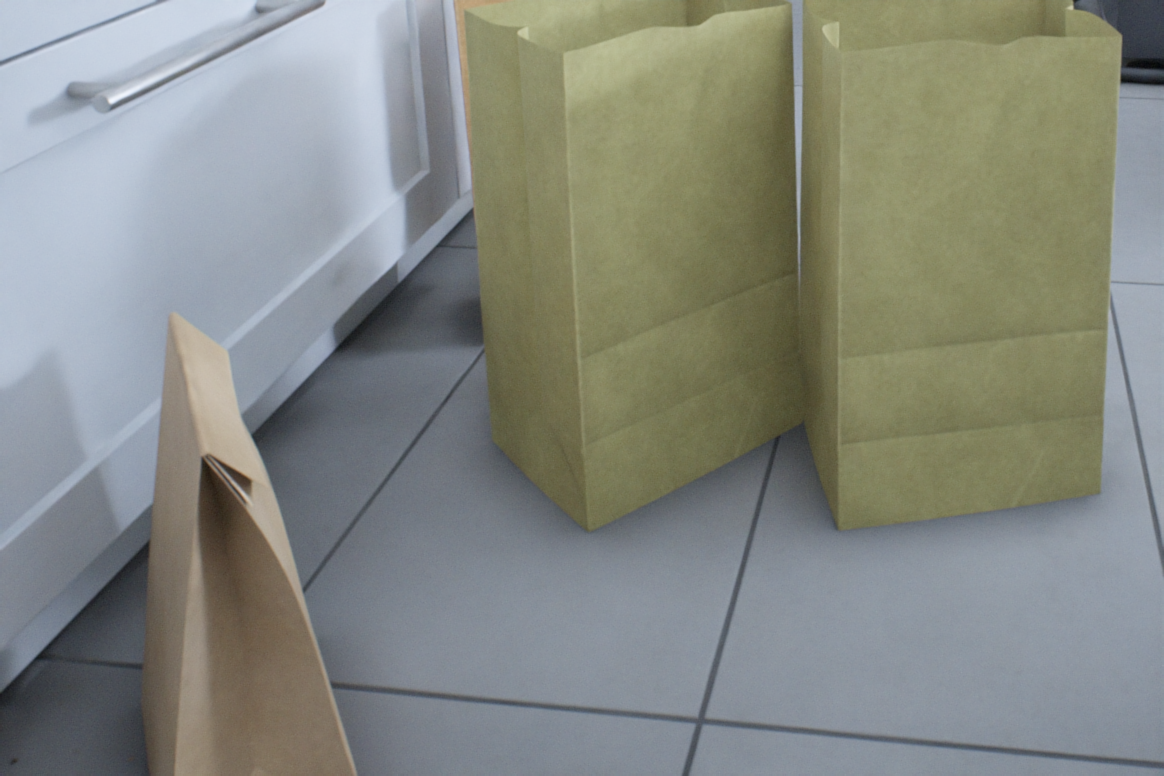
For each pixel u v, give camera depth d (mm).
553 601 855
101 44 742
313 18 995
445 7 1221
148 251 803
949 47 856
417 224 1173
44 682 786
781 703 770
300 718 666
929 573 881
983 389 922
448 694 778
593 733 748
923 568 886
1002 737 745
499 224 947
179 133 831
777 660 803
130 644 818
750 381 1012
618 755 732
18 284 694
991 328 912
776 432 1040
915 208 874
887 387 903
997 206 889
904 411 911
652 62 892
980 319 907
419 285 1302
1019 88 873
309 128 993
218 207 876
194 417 625
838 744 740
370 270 1083
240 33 816
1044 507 951
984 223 890
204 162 859
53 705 769
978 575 879
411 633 827
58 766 725
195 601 611
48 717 760
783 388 1038
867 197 863
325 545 911
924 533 923
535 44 853
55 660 806
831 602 854
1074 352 932
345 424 1059
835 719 758
